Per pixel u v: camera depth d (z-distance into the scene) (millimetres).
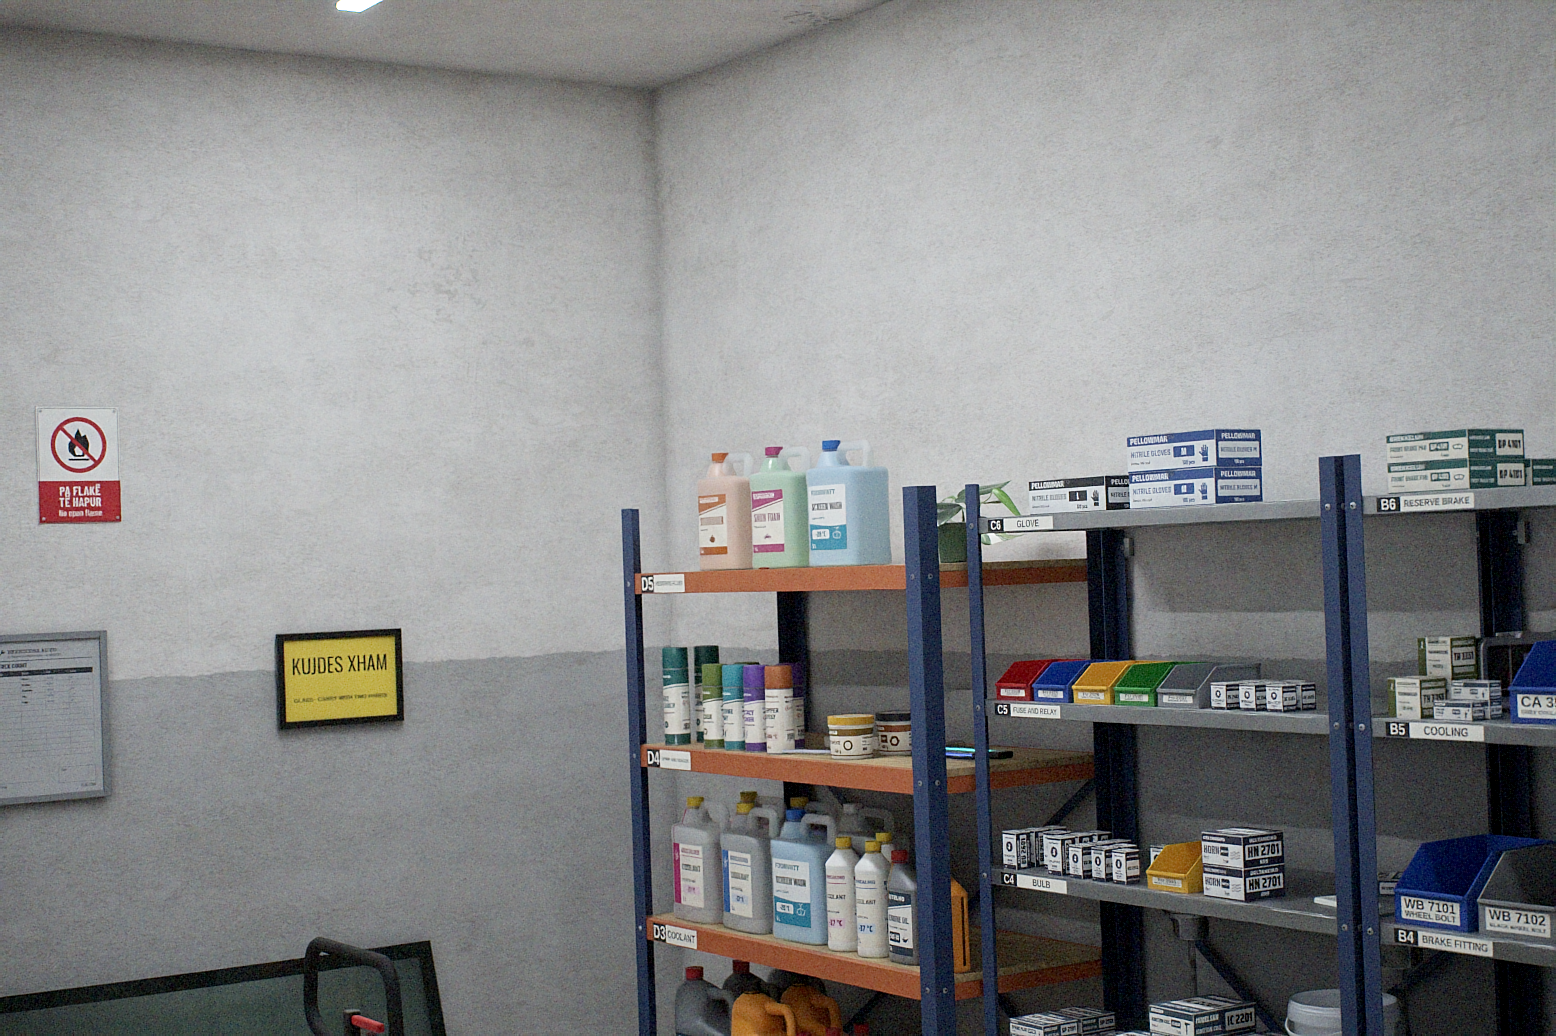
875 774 4853
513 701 6223
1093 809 5052
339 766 5938
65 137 5604
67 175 5603
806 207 5919
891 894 4913
